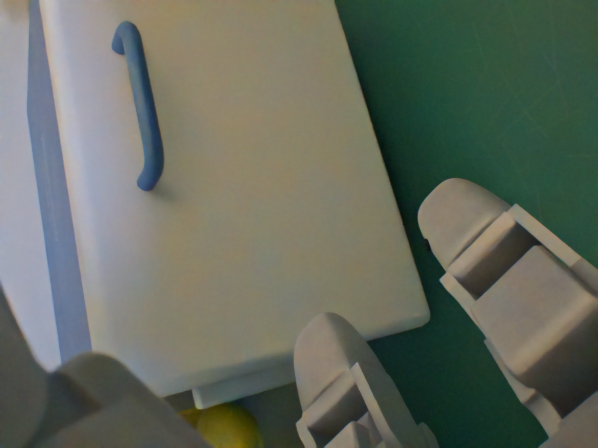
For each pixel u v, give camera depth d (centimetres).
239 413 53.6
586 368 9.0
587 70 43.8
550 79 46.6
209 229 41.2
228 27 49.1
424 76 59.1
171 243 39.3
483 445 56.6
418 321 49.0
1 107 66.2
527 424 51.7
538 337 8.9
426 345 62.5
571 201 45.9
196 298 38.9
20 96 67.9
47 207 55.7
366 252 48.4
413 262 51.0
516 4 48.7
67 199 40.9
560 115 46.1
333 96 52.9
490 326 10.1
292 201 46.1
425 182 60.4
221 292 40.0
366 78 67.4
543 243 11.3
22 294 60.4
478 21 52.4
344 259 46.8
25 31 71.1
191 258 39.7
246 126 46.3
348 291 45.9
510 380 9.6
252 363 39.5
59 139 41.5
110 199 38.1
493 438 55.4
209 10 48.6
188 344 37.4
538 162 48.3
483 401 56.1
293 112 49.6
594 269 9.6
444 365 60.4
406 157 62.6
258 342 40.1
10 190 63.5
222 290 40.1
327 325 15.7
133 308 36.4
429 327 61.9
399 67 62.3
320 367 14.5
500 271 12.8
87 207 37.2
